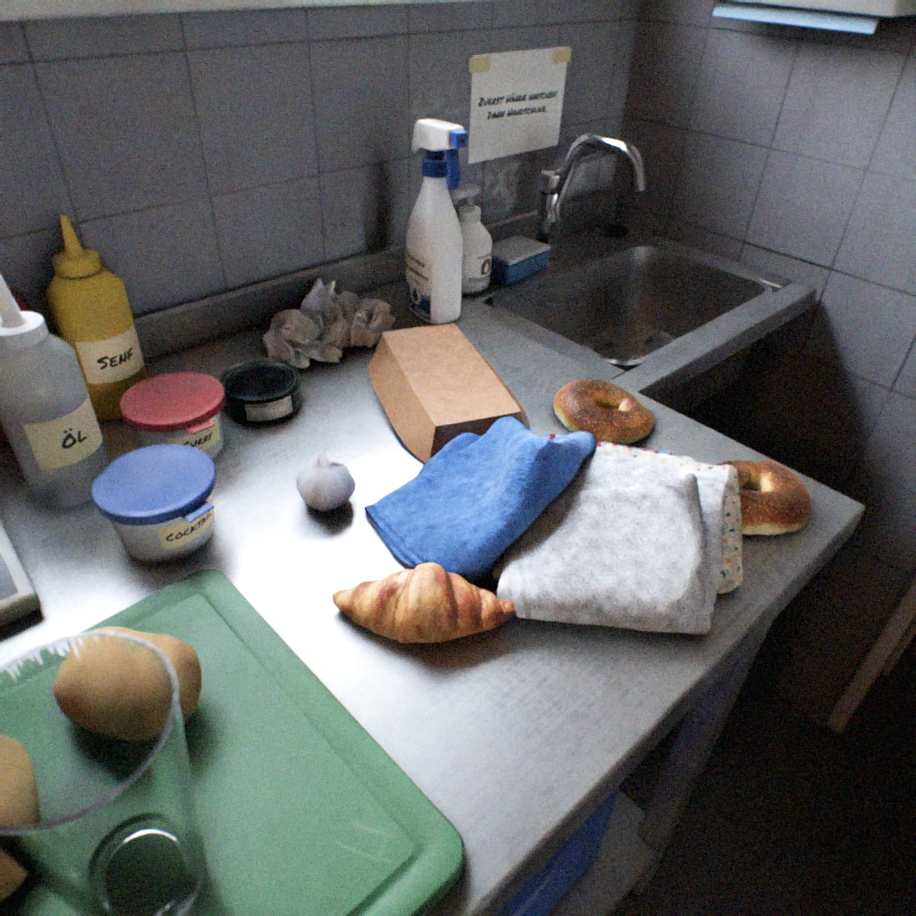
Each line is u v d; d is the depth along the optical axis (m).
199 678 0.439
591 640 0.525
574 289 1.184
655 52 1.182
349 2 0.810
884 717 1.495
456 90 0.996
